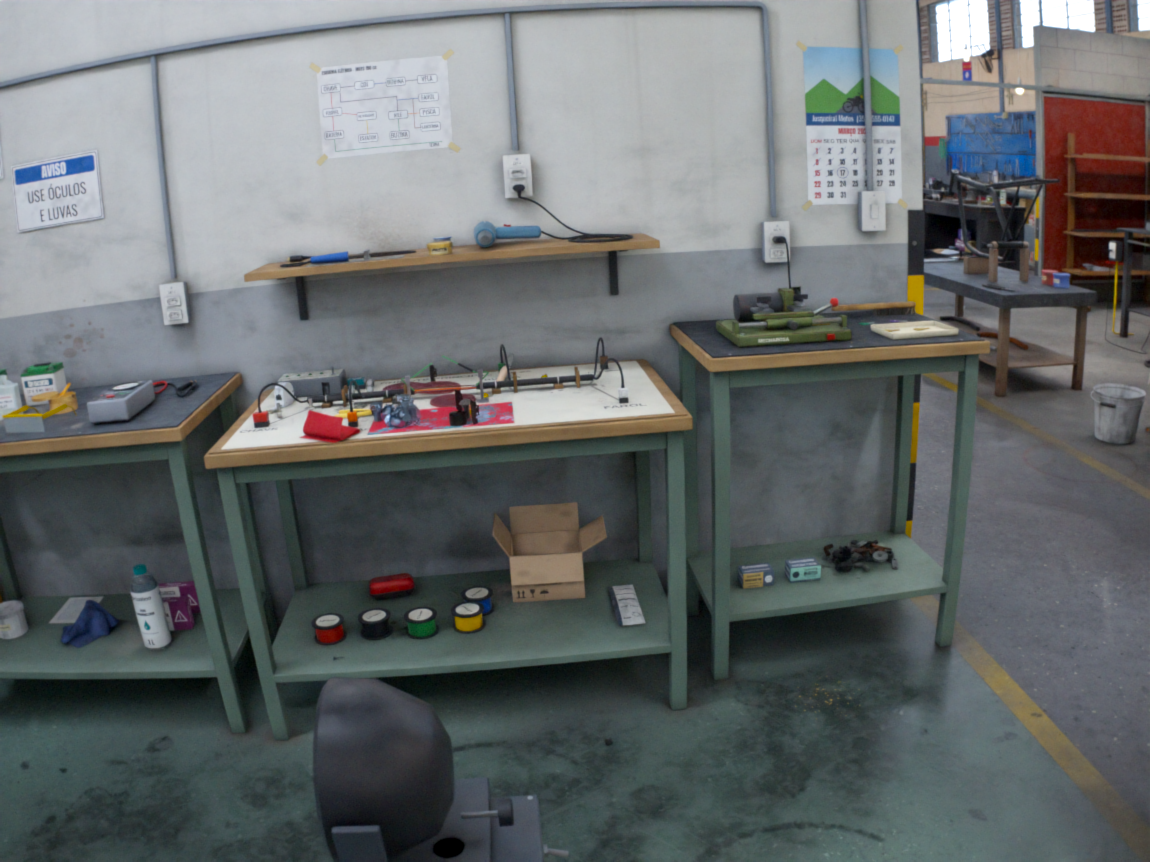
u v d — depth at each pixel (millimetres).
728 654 2401
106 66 2253
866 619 2666
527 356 2603
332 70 2328
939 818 1779
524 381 2338
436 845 819
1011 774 1879
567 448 2075
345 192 2427
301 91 2336
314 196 2422
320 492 2664
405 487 2682
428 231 2479
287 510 2577
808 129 2481
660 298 2587
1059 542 3033
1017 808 1763
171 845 1812
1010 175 11664
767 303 2371
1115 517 3182
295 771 2103
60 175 2321
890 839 1741
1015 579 2805
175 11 2232
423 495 2694
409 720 753
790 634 2624
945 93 13171
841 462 2780
